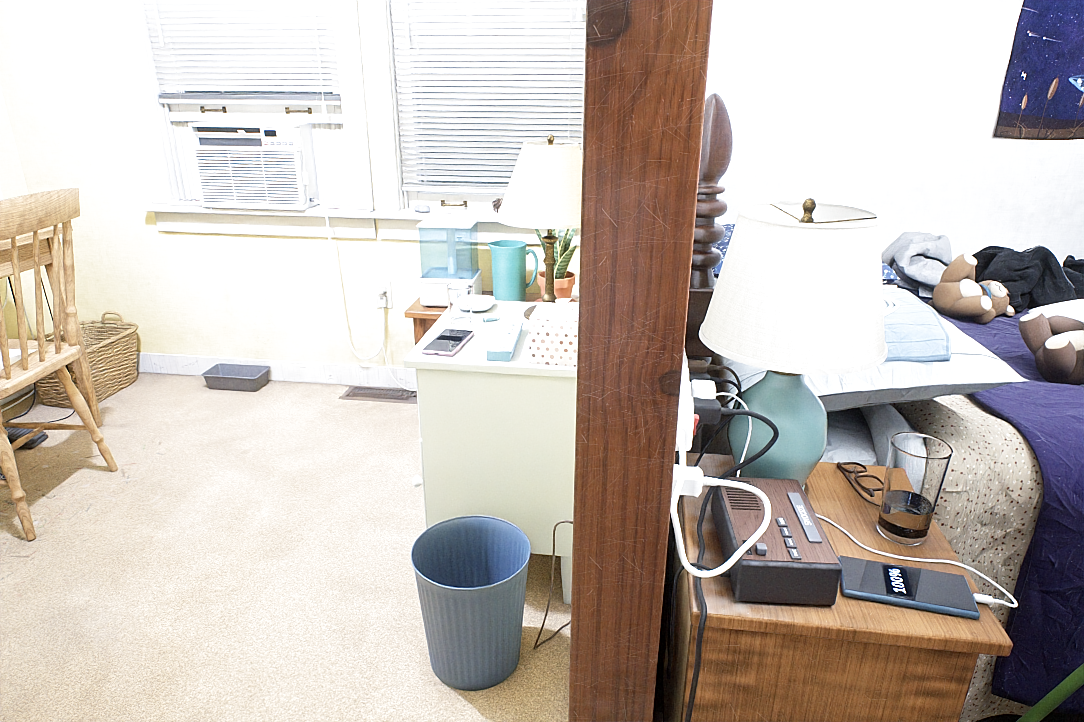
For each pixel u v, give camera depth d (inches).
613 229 27.05
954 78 90.41
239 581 72.81
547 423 62.32
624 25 24.42
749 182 98.45
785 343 36.03
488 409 62.61
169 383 118.93
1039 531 46.75
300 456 96.52
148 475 91.84
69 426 89.43
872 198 97.02
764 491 39.00
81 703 58.69
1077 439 47.56
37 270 76.43
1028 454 47.64
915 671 33.94
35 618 67.78
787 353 36.07
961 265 71.43
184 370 121.89
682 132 25.44
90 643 64.85
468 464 64.99
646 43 24.53
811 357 35.84
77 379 100.91
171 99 105.51
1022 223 95.58
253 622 67.39
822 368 35.81
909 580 35.29
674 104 25.13
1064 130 90.48
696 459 47.15
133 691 59.84
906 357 47.24
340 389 116.94
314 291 113.65
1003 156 92.91
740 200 99.50
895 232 98.23
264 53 101.87
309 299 114.29
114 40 103.29
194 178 112.05
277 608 69.16
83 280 118.74
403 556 76.66
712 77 94.22
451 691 59.97
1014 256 74.99
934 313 50.68
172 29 102.46
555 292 97.24
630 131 25.67
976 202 95.40
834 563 33.30
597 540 32.36
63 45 104.59
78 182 112.32
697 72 24.65
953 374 46.41
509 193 66.54
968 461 47.69
